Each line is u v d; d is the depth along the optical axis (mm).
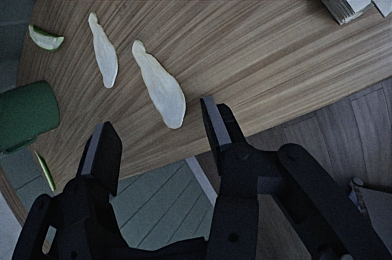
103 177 79
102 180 78
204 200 1110
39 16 192
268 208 1076
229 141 71
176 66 130
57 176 372
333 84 87
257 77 107
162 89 137
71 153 274
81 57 175
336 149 761
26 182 457
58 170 349
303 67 92
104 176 81
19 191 428
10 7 166
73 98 210
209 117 83
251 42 101
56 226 65
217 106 94
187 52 122
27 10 198
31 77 264
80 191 64
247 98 115
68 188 64
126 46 143
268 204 1065
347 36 73
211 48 113
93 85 181
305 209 62
